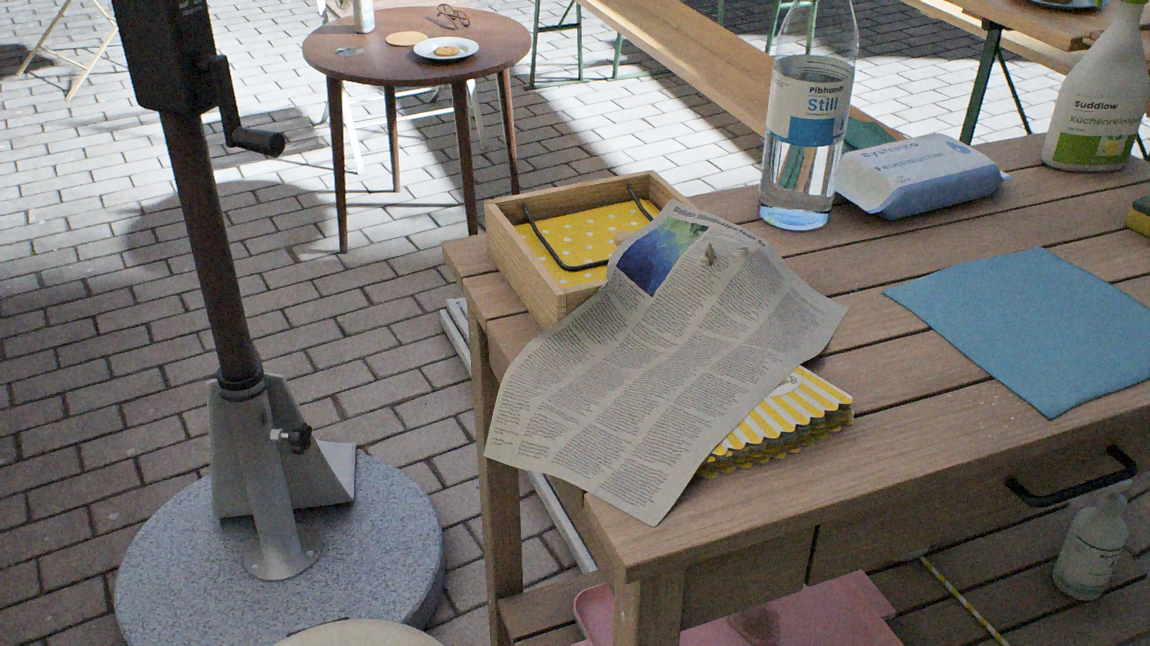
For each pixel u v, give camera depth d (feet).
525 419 2.730
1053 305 3.174
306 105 11.111
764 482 2.489
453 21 8.151
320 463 5.134
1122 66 3.780
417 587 5.066
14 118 10.746
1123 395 2.793
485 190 9.357
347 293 7.830
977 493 2.835
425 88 11.548
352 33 7.878
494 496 4.004
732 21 13.771
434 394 6.772
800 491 2.463
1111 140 3.923
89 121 10.685
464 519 5.798
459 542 5.643
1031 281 3.295
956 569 4.473
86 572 5.430
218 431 4.876
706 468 2.493
